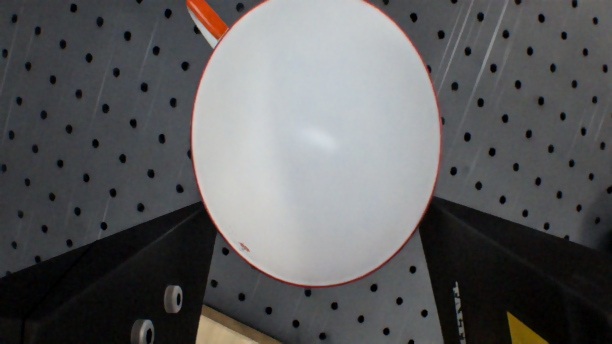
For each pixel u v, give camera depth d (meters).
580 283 0.053
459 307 0.095
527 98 0.281
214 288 0.294
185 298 0.104
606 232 0.299
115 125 0.276
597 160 0.290
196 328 0.113
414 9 0.271
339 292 0.298
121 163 0.279
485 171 0.288
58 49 0.267
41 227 0.284
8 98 0.270
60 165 0.282
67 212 0.283
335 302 0.310
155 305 0.084
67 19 0.264
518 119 0.283
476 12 0.272
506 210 0.293
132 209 0.284
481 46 0.275
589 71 0.280
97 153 0.278
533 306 0.061
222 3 0.266
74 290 0.057
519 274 0.066
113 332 0.065
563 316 0.052
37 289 0.057
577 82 0.281
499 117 0.283
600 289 0.050
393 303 0.300
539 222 0.295
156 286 0.085
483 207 0.292
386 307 0.301
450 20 0.272
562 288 0.053
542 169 0.289
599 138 0.287
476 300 0.085
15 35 0.264
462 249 0.094
